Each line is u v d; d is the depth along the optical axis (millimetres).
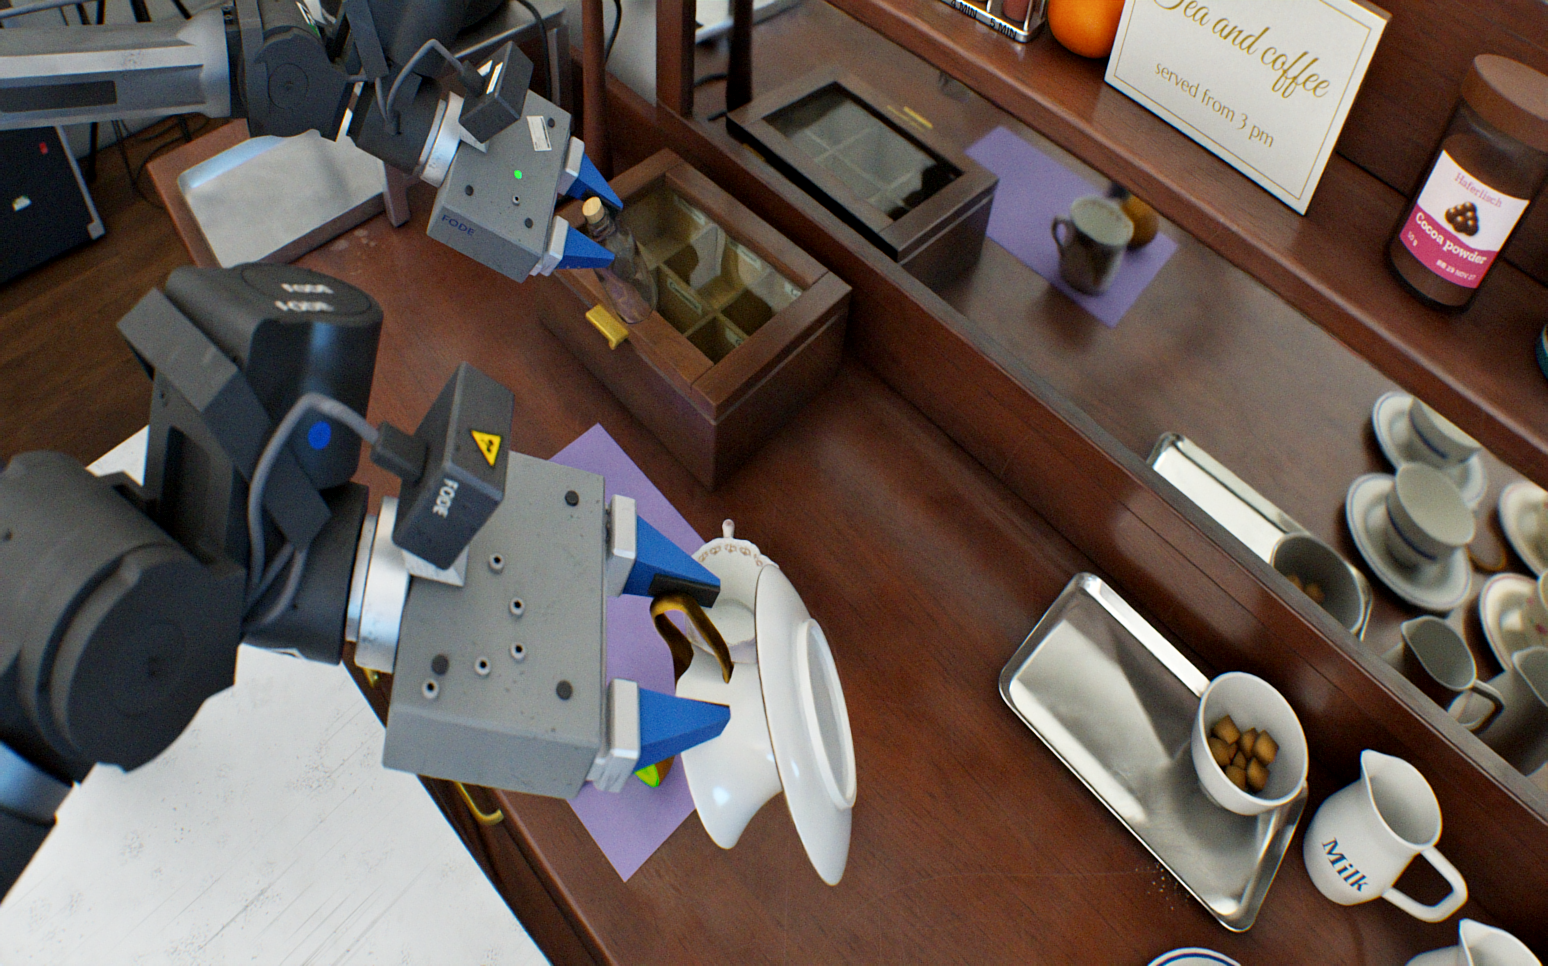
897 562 763
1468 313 406
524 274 623
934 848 608
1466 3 411
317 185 1026
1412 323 396
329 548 295
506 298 929
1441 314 403
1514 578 500
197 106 480
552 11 1019
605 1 1119
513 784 316
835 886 587
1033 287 722
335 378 284
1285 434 595
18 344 2047
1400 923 579
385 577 303
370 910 546
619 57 1144
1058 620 734
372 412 815
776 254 855
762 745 364
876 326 875
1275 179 449
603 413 841
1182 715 683
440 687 291
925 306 811
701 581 390
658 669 680
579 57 1106
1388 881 550
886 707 676
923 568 761
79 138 2549
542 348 887
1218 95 458
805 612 405
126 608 214
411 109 563
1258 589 645
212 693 253
